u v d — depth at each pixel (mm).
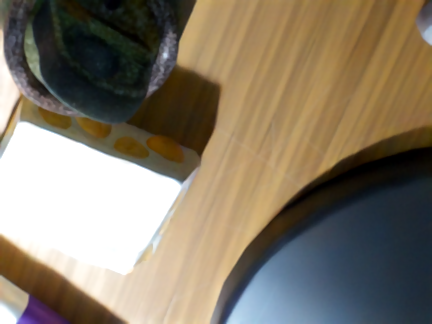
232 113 313
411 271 325
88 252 310
